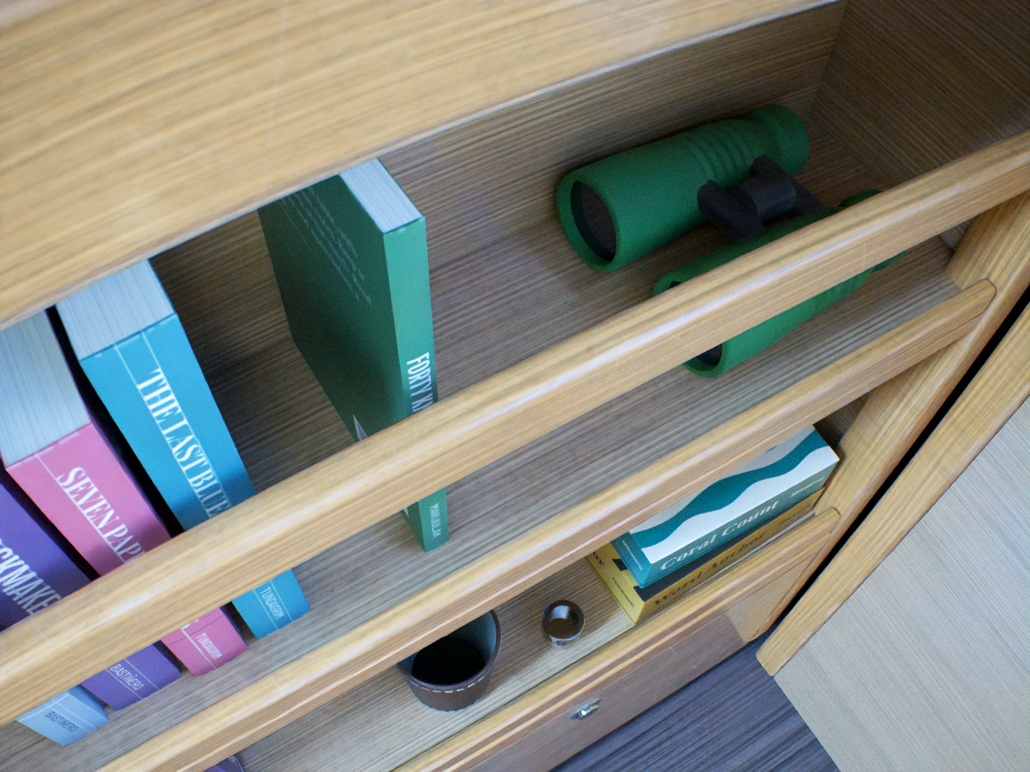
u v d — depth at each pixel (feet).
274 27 0.398
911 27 1.429
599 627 2.243
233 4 0.376
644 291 1.544
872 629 2.616
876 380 1.500
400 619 1.205
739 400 1.454
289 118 0.448
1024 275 1.459
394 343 0.892
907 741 2.718
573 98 1.383
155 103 0.396
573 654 2.212
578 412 1.002
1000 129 1.384
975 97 1.394
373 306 0.895
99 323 0.692
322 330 1.202
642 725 3.299
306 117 0.454
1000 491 1.885
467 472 0.972
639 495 1.300
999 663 2.148
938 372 1.740
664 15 0.528
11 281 0.428
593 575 2.302
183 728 1.131
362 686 2.162
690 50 1.426
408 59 0.458
